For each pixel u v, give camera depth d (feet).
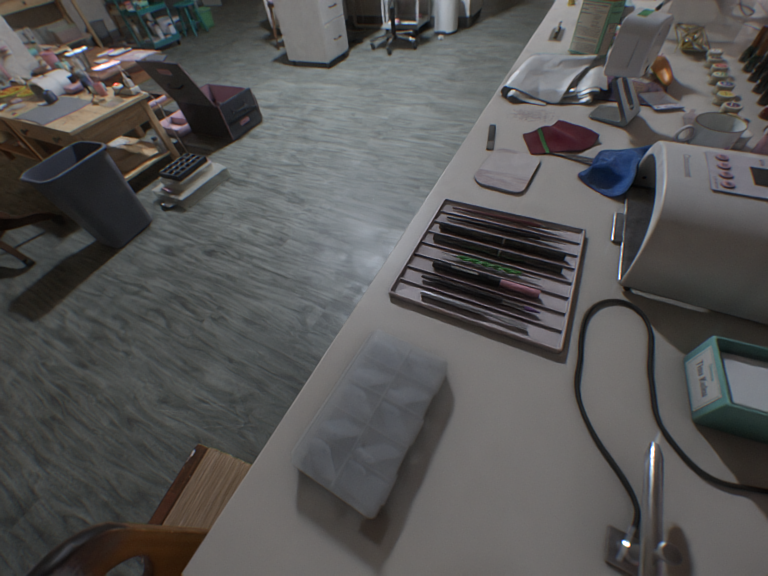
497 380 1.068
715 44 2.621
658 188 1.148
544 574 0.765
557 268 1.281
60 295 5.090
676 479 0.853
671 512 0.812
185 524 2.417
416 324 1.231
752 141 1.748
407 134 7.188
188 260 5.304
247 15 16.661
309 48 10.116
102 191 5.116
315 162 6.823
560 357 1.096
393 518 0.863
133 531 0.788
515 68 2.662
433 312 1.257
